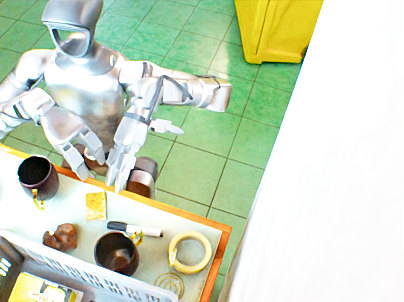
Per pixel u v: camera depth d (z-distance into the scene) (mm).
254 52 2470
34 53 871
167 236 882
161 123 795
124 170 730
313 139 262
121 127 769
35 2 2829
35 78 884
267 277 275
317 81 345
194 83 820
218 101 875
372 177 110
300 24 2339
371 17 175
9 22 2667
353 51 201
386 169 100
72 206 904
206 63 2530
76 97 885
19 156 972
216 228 904
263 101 2371
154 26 2720
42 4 2813
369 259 91
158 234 868
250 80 2470
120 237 809
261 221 529
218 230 901
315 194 194
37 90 794
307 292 143
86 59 847
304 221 201
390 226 85
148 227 891
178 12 2839
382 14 153
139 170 1197
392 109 109
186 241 878
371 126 127
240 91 2405
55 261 706
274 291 223
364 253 96
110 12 2790
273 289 229
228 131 2215
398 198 85
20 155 974
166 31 2696
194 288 816
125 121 765
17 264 795
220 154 2118
